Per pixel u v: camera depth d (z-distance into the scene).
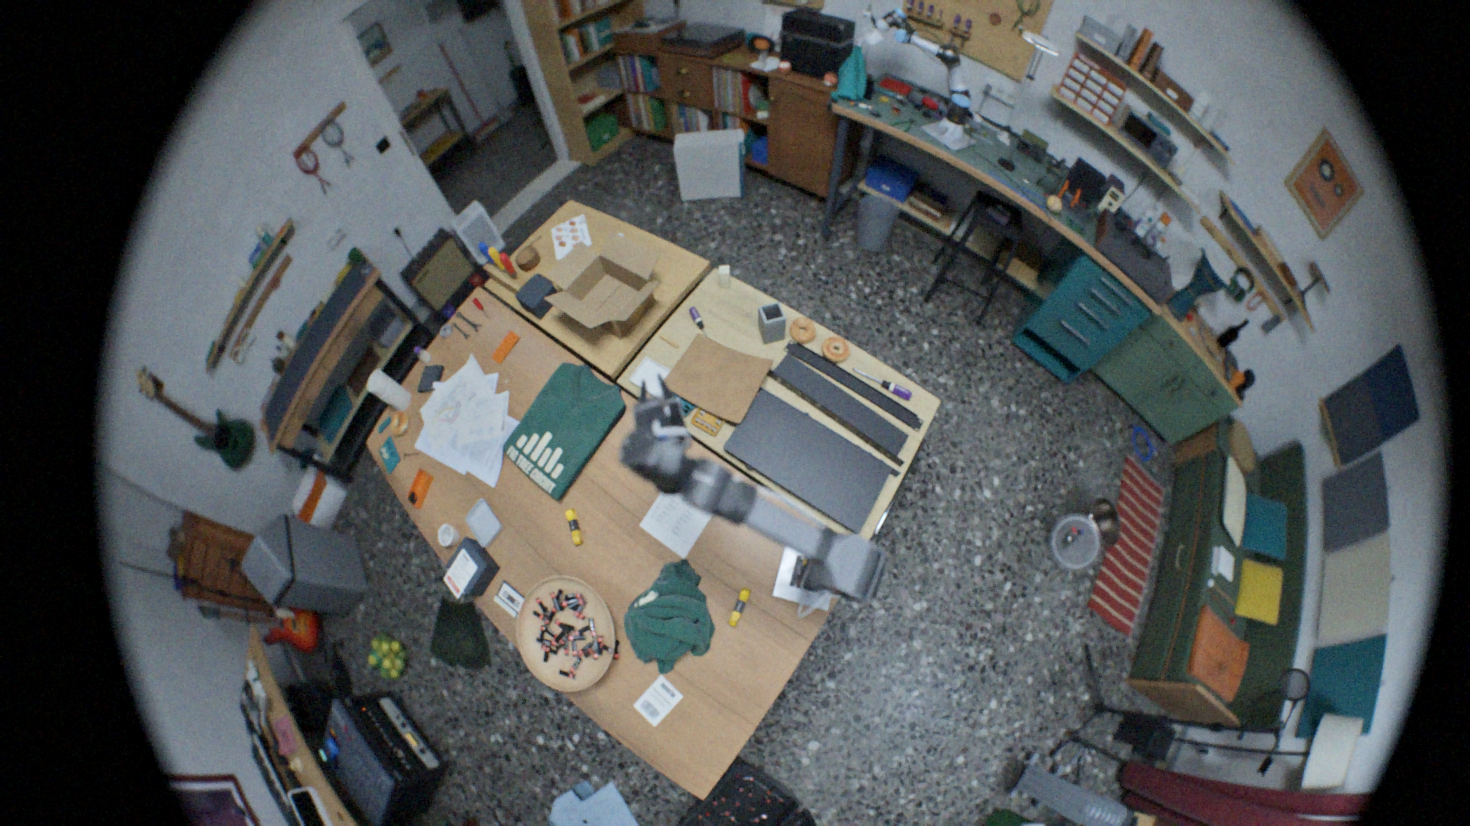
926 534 1.856
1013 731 1.561
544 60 1.758
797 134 2.032
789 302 2.219
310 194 0.969
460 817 1.283
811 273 2.290
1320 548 0.859
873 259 2.346
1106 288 1.438
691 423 1.193
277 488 1.454
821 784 1.502
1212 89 0.584
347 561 1.527
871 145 2.148
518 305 1.296
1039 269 2.160
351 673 1.445
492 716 1.506
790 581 1.015
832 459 1.129
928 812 1.445
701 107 2.148
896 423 1.212
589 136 2.406
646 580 1.018
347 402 1.743
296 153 0.714
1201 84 0.617
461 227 1.963
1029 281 2.103
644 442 0.515
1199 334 1.451
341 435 1.703
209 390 0.714
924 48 1.156
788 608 1.010
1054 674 1.642
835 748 1.557
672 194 2.496
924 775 1.509
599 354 1.234
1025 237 2.115
